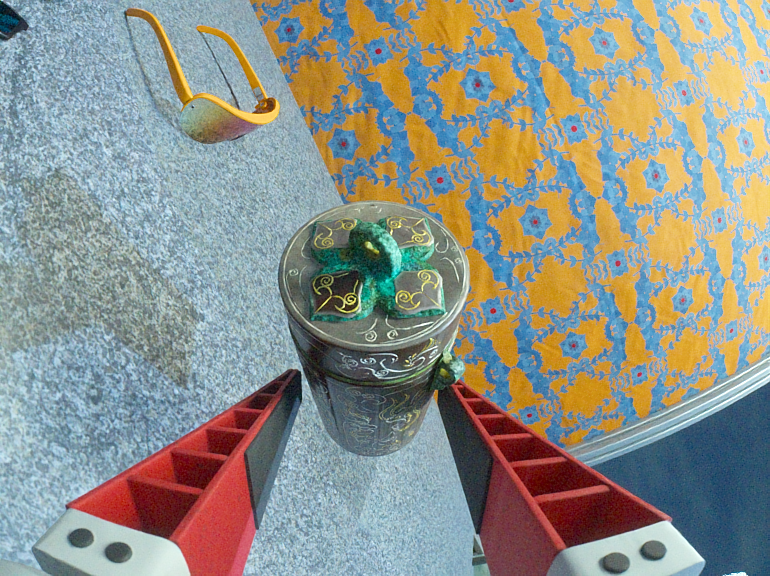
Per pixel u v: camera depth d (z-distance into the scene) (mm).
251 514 80
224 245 307
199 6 368
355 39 527
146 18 236
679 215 511
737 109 424
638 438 604
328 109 571
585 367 623
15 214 136
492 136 540
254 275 333
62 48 173
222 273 293
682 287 545
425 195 587
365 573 301
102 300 182
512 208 568
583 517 61
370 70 540
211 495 59
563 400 650
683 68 432
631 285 564
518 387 658
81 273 172
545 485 76
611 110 488
